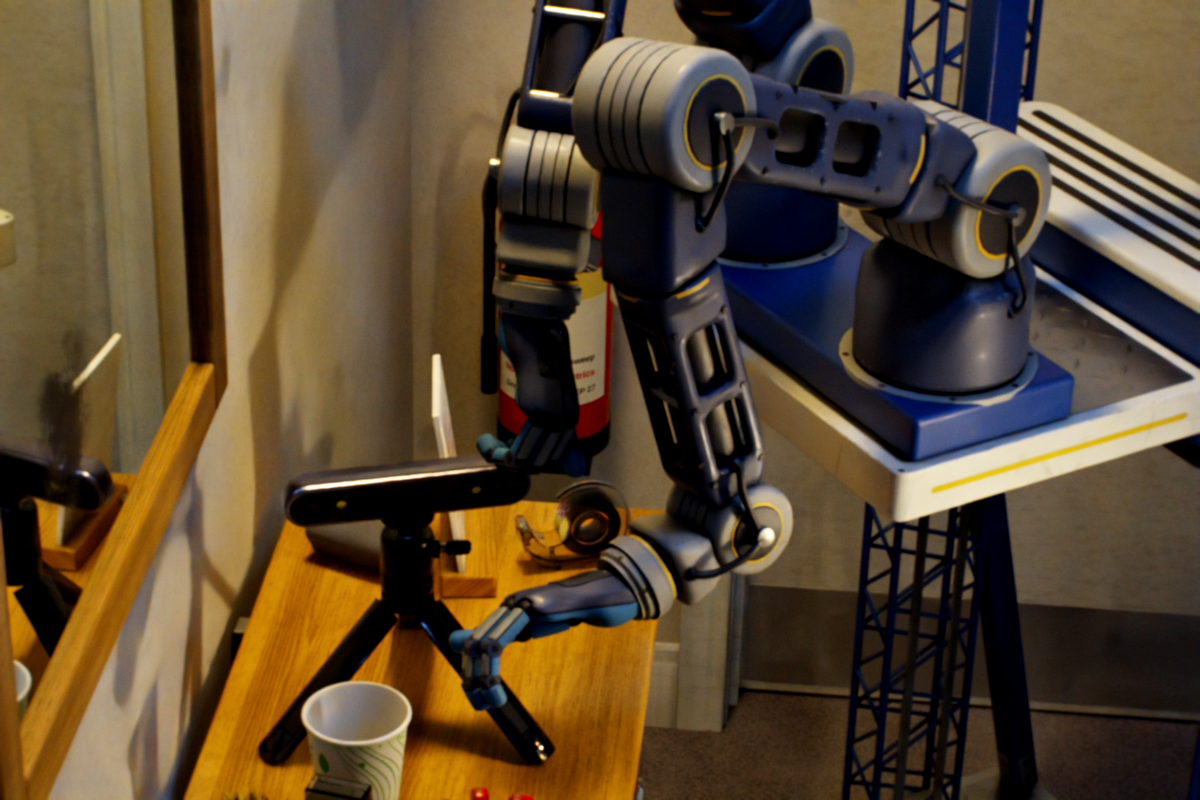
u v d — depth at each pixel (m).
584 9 2.090
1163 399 2.358
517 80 3.249
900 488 2.245
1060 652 3.645
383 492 2.165
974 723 3.673
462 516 2.473
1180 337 2.425
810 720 3.669
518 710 2.230
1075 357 2.416
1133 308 2.471
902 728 3.067
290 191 2.560
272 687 2.311
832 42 2.417
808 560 3.613
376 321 3.125
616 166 1.970
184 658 2.239
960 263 2.210
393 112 3.148
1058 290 2.526
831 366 2.321
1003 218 2.211
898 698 3.703
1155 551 3.562
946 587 3.086
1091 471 3.515
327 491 2.152
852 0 3.246
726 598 3.543
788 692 3.723
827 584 3.628
